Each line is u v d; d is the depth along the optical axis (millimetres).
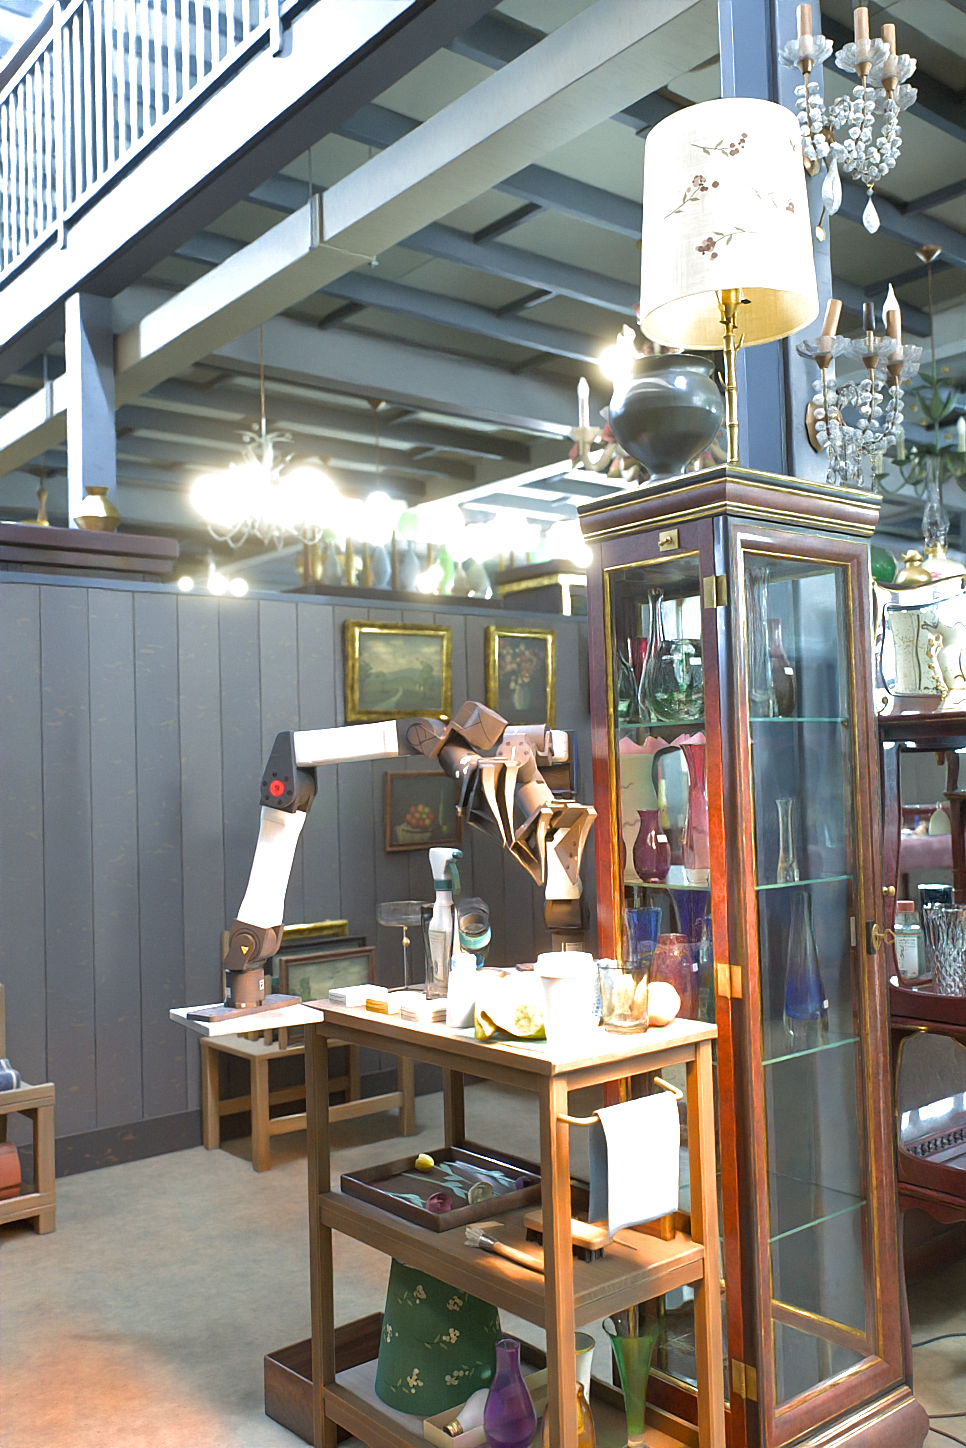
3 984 3834
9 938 3851
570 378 7138
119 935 4070
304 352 6109
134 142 4845
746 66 2573
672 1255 1907
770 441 2524
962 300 6109
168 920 4178
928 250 5186
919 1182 2359
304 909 4504
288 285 4522
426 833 4840
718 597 2049
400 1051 2046
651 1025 1969
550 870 2416
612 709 2246
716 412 2174
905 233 5075
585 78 3230
